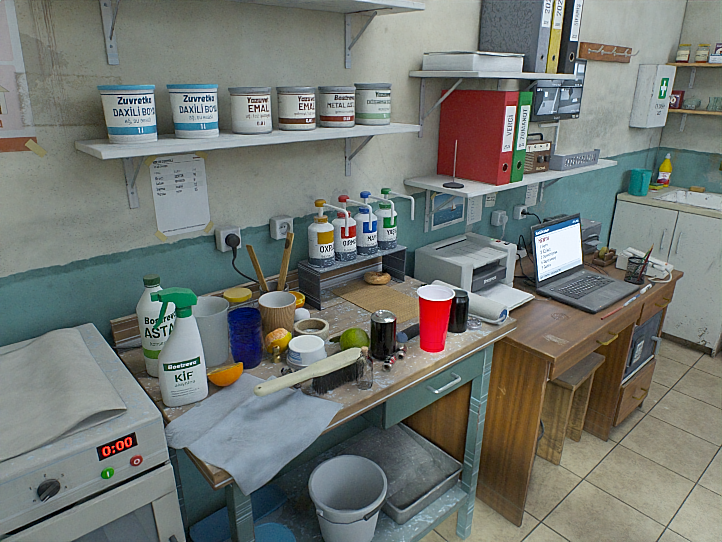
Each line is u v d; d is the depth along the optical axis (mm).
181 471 1578
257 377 1202
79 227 1190
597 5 2435
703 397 2612
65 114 1106
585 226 2387
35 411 894
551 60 1830
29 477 785
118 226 1249
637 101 2971
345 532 1447
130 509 905
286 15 1387
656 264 2175
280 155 1500
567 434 2312
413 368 1248
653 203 3027
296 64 1450
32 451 811
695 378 2782
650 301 2081
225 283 1497
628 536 1805
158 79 1215
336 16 1493
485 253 1944
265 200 1509
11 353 1082
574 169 2129
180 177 1318
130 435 881
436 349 1315
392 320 1247
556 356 1557
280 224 1523
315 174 1604
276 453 980
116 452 872
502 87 2114
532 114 2158
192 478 1614
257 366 1250
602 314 1838
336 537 1468
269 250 1569
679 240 2936
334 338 1314
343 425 2039
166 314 1152
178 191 1325
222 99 1335
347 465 1612
